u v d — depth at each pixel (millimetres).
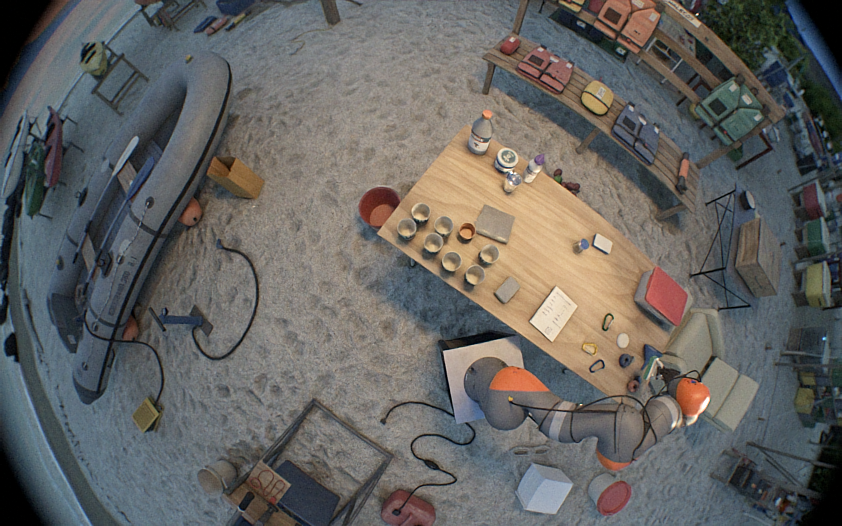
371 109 2249
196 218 1954
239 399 1841
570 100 1812
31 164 1675
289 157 2174
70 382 1735
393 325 1952
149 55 2676
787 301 1944
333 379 1885
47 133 1762
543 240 1269
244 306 1966
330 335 1937
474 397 1213
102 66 1455
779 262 1238
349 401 1860
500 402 881
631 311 1212
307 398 1858
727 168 2245
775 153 2402
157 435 1732
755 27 1424
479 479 1756
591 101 1727
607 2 1150
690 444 1724
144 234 1485
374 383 1884
